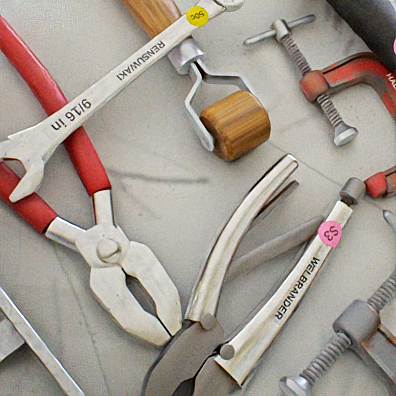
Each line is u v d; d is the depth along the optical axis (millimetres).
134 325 411
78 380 405
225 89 490
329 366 441
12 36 449
